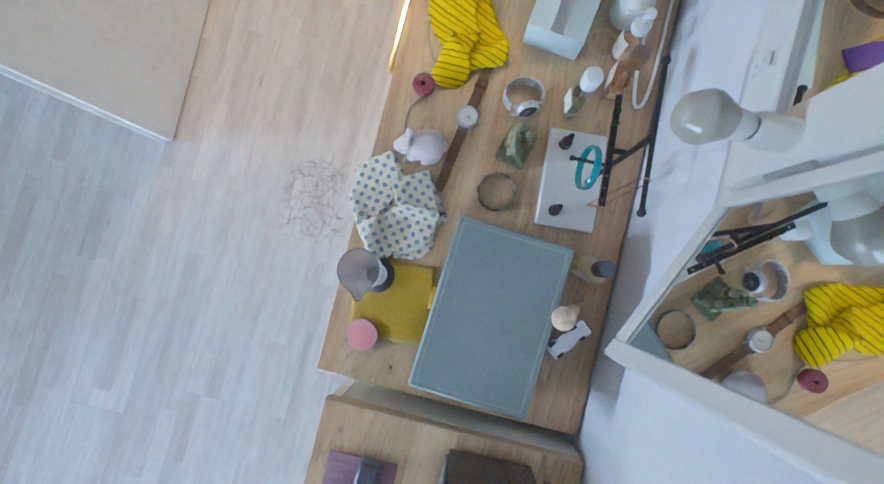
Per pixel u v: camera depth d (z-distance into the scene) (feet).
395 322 2.092
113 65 3.756
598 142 2.095
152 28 4.054
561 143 2.049
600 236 2.121
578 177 1.947
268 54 4.679
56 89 3.352
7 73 3.095
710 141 1.005
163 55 4.243
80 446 4.507
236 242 4.593
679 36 2.103
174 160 4.632
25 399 4.530
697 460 1.197
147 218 4.606
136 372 4.537
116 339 4.553
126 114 3.988
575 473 1.912
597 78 1.738
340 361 2.099
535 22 2.000
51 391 4.532
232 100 4.659
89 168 4.631
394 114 2.150
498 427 2.104
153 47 4.110
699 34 1.883
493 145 2.142
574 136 1.952
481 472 1.738
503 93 2.153
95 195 4.618
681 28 2.104
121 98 3.901
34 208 4.614
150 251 4.591
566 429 2.082
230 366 4.537
